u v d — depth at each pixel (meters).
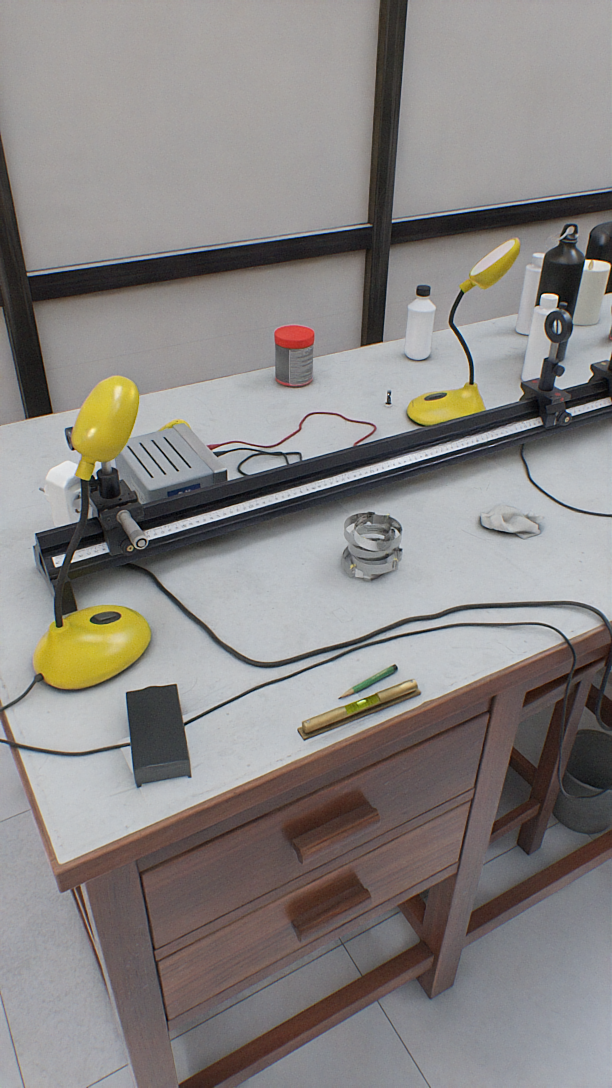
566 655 1.014
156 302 2.103
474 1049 1.443
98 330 2.065
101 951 0.897
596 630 1.025
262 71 1.933
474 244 2.517
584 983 1.538
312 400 1.528
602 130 2.533
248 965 1.084
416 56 2.104
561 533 1.193
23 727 0.882
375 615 1.040
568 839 1.787
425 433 1.255
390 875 1.154
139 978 0.960
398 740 0.981
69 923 1.616
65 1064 1.413
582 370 1.657
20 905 1.644
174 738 0.842
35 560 1.098
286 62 1.949
